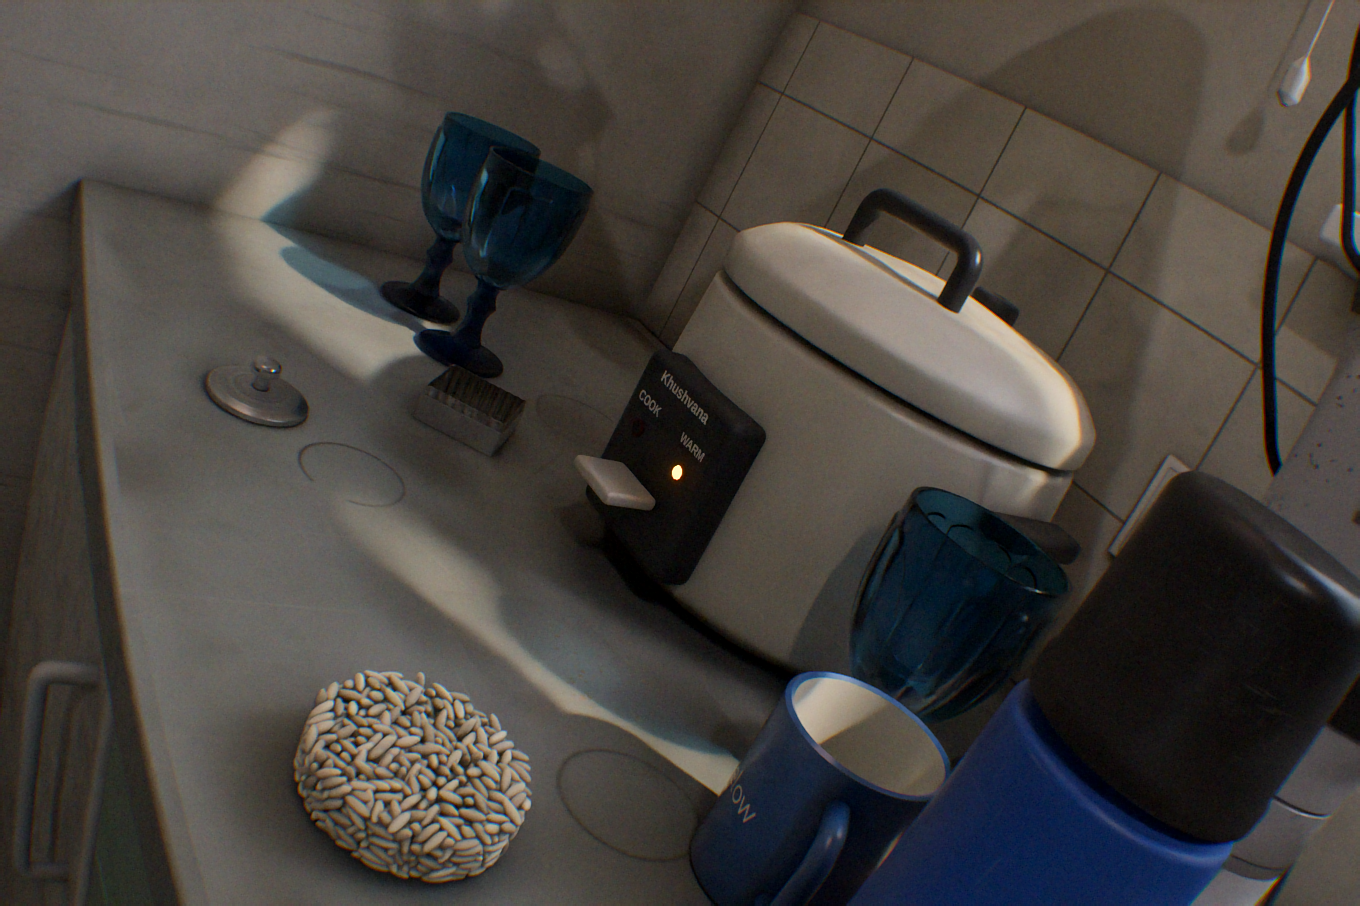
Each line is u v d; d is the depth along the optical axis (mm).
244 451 571
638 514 609
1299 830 295
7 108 750
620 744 501
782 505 573
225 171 891
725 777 515
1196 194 715
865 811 389
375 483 613
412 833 348
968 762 262
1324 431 284
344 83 904
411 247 1031
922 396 542
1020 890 231
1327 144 640
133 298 667
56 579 683
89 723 532
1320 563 213
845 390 553
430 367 808
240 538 499
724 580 596
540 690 511
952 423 545
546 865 404
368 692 400
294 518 539
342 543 541
